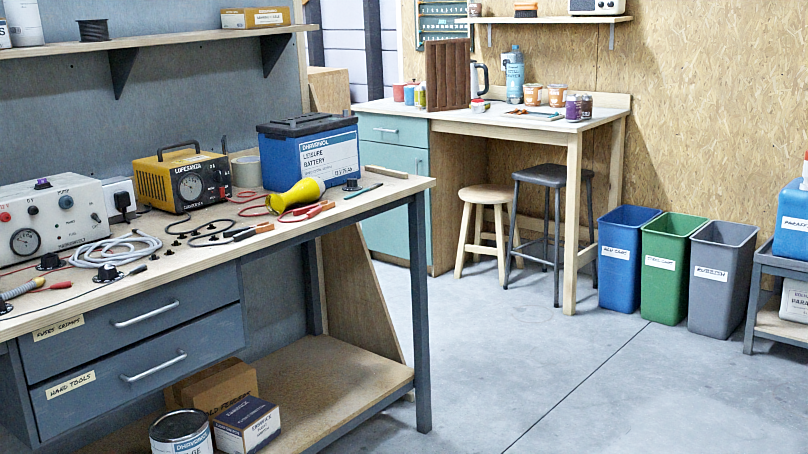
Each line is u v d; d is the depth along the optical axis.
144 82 2.088
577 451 2.352
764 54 2.947
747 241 2.964
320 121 2.107
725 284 2.943
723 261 2.920
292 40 2.475
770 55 2.933
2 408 1.487
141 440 2.133
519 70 3.569
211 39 2.021
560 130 3.049
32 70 1.849
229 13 2.175
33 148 1.884
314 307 2.700
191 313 1.653
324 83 4.365
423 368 2.394
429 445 2.415
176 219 1.910
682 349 2.969
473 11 3.646
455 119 3.394
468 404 2.642
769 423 2.457
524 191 3.886
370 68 4.377
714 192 3.227
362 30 4.490
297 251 2.666
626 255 3.209
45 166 1.916
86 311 1.421
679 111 3.233
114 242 1.707
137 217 1.942
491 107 3.579
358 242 2.617
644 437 2.410
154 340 1.591
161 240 1.749
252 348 2.582
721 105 3.109
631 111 3.378
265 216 1.904
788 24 2.862
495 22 3.497
